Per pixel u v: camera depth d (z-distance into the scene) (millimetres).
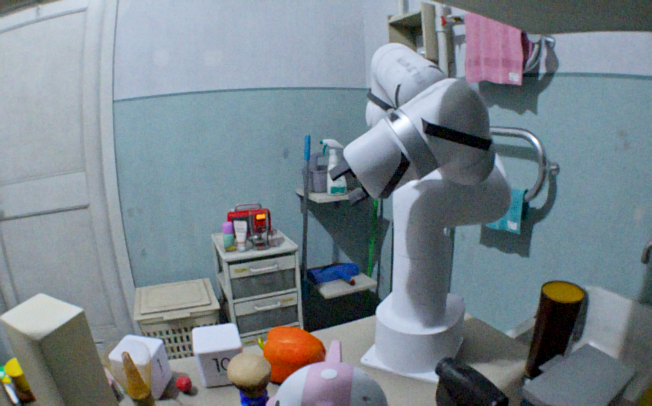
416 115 359
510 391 410
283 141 1789
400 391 450
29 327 210
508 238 1189
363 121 1950
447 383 376
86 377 245
